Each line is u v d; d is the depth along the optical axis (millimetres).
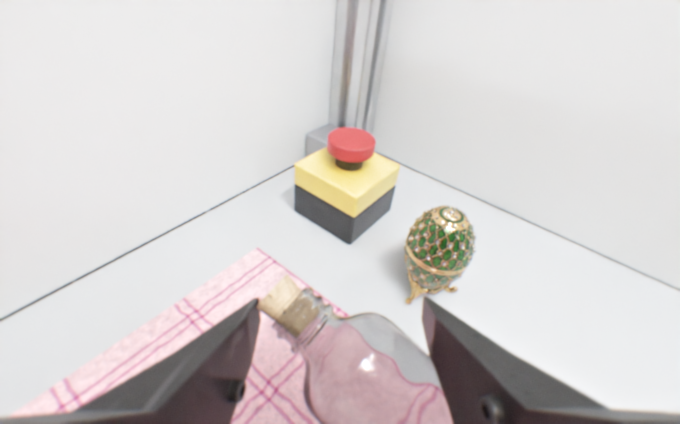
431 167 382
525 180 323
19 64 166
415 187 369
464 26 296
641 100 246
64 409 174
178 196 276
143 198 252
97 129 207
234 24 247
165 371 77
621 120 258
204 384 81
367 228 304
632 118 254
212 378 85
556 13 253
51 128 188
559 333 241
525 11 264
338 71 353
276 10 270
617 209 287
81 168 209
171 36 216
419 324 237
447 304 252
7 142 176
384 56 354
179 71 230
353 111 364
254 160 327
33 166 189
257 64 279
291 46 299
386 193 303
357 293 252
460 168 360
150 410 65
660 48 228
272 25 273
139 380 74
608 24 238
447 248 209
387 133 398
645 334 247
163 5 205
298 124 355
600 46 246
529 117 297
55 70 178
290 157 370
